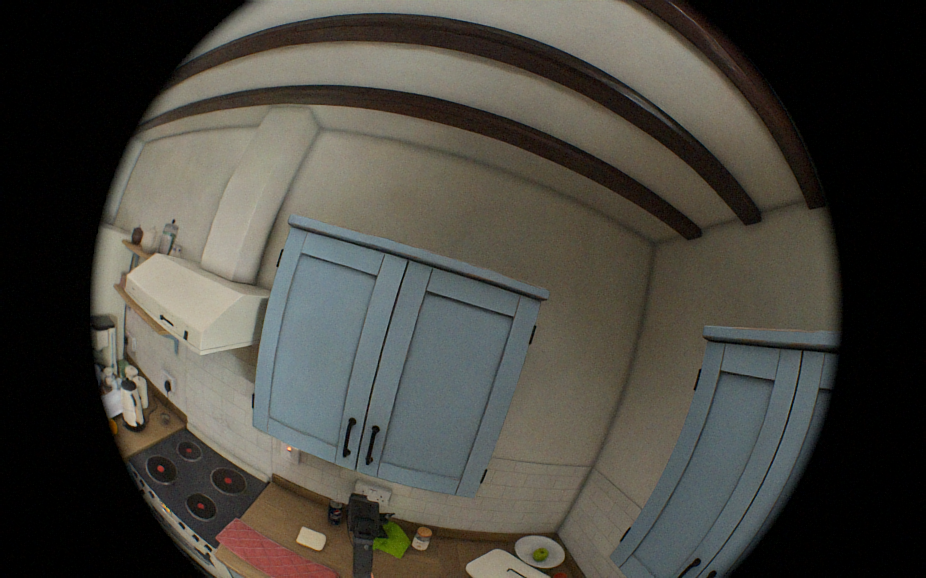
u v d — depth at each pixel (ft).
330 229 2.135
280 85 2.012
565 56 1.307
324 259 2.173
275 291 2.103
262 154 2.480
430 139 3.118
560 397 3.543
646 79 1.207
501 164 3.319
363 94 2.193
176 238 2.755
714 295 2.383
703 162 1.580
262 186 2.495
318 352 2.182
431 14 1.170
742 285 1.942
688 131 1.454
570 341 3.564
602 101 1.581
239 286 2.370
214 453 2.652
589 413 3.604
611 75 1.349
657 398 2.926
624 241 3.705
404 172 3.311
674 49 0.775
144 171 2.385
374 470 2.195
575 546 2.913
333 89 2.125
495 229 3.450
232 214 2.435
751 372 1.031
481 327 2.361
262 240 2.886
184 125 2.327
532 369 3.493
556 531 3.526
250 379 2.977
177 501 1.198
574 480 3.554
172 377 2.658
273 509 2.388
